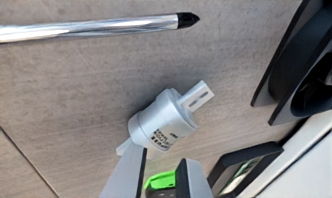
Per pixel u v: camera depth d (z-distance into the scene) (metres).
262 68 0.125
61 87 0.083
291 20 0.104
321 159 0.192
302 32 0.104
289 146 0.226
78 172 0.134
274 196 0.261
